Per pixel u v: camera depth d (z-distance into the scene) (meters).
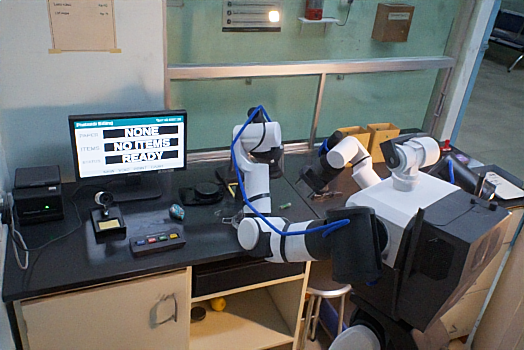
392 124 2.232
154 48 1.715
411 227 0.974
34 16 1.525
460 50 2.330
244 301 2.109
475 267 0.985
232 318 2.017
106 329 1.517
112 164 1.713
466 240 0.911
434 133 2.546
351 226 0.925
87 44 1.624
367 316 1.245
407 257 0.973
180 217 1.666
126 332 1.556
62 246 1.500
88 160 1.672
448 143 2.395
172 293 1.550
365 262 0.917
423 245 0.983
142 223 1.641
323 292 1.918
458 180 1.190
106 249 1.504
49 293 1.350
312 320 2.586
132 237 1.536
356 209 0.928
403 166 1.020
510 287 2.096
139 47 1.694
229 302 2.096
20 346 1.546
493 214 1.006
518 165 4.596
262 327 1.988
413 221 0.974
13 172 1.743
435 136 2.550
